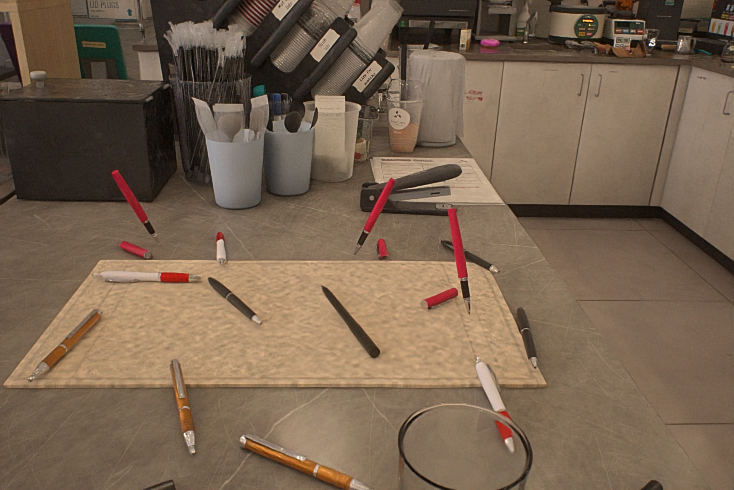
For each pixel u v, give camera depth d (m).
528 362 0.690
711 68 3.102
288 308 0.781
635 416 0.618
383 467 0.545
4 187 1.193
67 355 0.675
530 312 0.800
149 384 0.634
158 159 1.145
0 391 0.623
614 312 2.678
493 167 3.481
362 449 0.564
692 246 3.358
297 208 1.111
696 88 3.264
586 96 3.359
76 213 1.057
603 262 3.137
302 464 0.531
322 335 0.727
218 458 0.548
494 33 3.855
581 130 3.422
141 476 0.527
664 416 2.058
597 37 3.666
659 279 2.982
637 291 2.862
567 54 3.302
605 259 3.170
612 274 3.015
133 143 1.070
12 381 0.631
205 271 0.866
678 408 2.098
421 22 3.415
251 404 0.616
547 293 0.848
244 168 1.063
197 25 1.322
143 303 0.781
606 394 0.649
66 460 0.540
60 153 1.071
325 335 0.727
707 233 3.156
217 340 0.710
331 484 0.525
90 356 0.674
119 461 0.541
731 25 3.568
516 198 3.561
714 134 3.106
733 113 2.961
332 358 0.685
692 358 2.375
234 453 0.555
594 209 3.686
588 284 2.910
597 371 0.686
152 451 0.554
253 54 1.428
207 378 0.645
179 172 1.277
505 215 1.112
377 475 0.536
